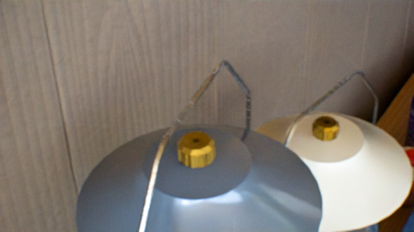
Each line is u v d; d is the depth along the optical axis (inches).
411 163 37.99
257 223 17.00
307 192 18.28
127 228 17.13
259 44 29.33
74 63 19.88
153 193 17.07
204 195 16.78
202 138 17.36
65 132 20.64
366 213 23.45
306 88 35.31
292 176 18.52
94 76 20.83
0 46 17.30
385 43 44.34
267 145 19.54
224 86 27.90
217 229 16.73
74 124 20.74
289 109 34.29
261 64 30.09
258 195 17.44
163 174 17.32
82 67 20.23
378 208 23.61
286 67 32.41
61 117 20.15
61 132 20.35
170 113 25.11
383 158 24.91
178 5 23.37
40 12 18.10
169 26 23.32
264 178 17.91
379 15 41.58
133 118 23.25
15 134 18.74
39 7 18.01
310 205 17.98
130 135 23.41
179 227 16.77
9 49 17.59
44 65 18.86
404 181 24.61
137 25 21.82
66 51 19.43
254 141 19.53
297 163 19.21
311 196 18.24
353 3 37.22
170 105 24.94
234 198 16.94
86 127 21.27
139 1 21.51
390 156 25.21
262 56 29.93
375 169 24.37
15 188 19.41
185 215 16.77
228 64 18.10
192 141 17.29
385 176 24.37
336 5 35.25
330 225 23.22
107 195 18.09
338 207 23.45
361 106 44.14
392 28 44.64
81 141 21.28
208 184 17.00
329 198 23.58
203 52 25.70
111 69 21.42
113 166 19.03
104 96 21.55
